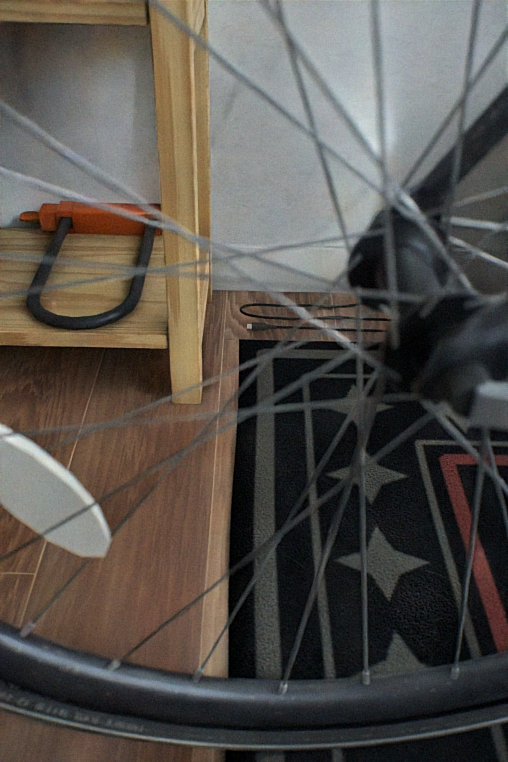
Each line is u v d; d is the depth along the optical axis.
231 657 0.567
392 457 0.752
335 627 0.590
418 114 0.894
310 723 0.492
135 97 0.886
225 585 0.626
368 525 0.677
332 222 0.977
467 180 0.942
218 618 0.600
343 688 0.490
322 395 0.833
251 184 0.947
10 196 0.961
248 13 0.831
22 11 0.593
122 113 0.897
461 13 0.830
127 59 0.861
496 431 0.788
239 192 0.954
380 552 0.652
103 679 0.446
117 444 0.767
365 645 0.474
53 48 0.855
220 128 0.906
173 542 0.663
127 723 0.461
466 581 0.407
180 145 0.651
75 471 0.734
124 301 0.797
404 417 0.804
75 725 0.453
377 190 0.313
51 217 0.946
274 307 0.996
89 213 0.940
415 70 0.865
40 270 0.842
